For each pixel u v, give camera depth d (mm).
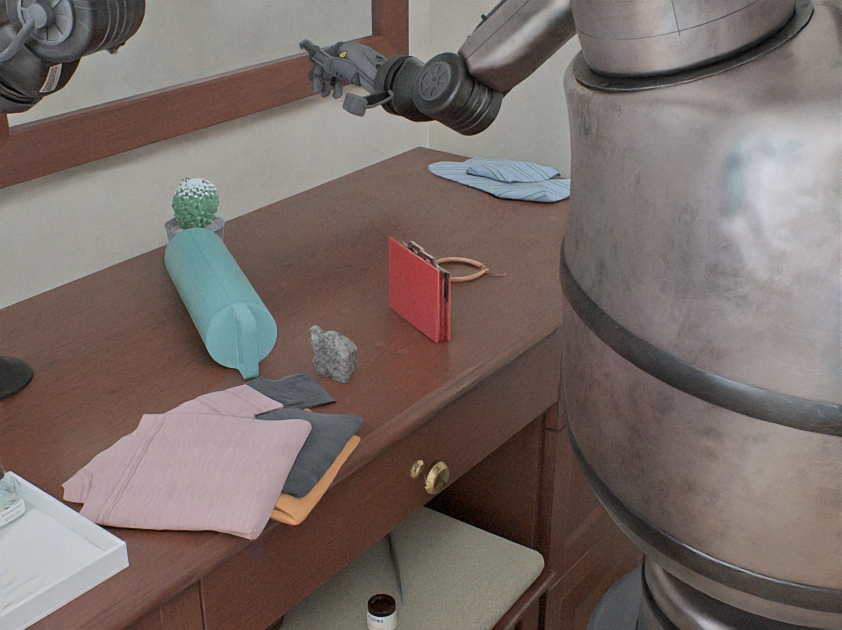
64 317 1205
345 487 987
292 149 1563
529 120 1691
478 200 1547
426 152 1752
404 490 1071
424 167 1682
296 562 957
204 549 839
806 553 676
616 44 677
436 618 1218
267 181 1539
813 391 626
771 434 648
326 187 1598
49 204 1259
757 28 659
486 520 1434
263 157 1520
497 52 1067
